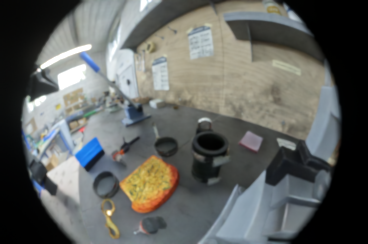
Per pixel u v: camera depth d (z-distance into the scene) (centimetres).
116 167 20.0
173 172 18.2
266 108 30.2
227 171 18.2
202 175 15.5
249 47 23.6
